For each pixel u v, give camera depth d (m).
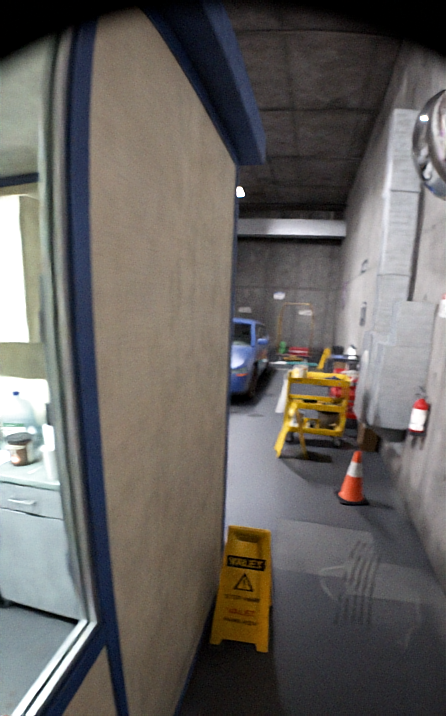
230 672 1.720
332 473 3.956
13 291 1.631
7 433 1.960
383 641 1.901
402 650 1.840
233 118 1.219
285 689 1.637
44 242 0.535
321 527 2.963
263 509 3.198
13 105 1.048
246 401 6.849
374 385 3.352
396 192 3.390
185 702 1.561
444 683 1.635
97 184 0.587
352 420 5.908
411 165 3.285
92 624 0.748
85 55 0.473
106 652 0.794
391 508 3.280
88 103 0.512
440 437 2.646
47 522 1.713
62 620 1.963
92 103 0.530
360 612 2.107
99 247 0.622
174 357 1.055
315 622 2.035
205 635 1.917
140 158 0.717
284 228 12.377
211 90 1.035
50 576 1.821
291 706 1.555
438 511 2.531
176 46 0.775
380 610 2.120
